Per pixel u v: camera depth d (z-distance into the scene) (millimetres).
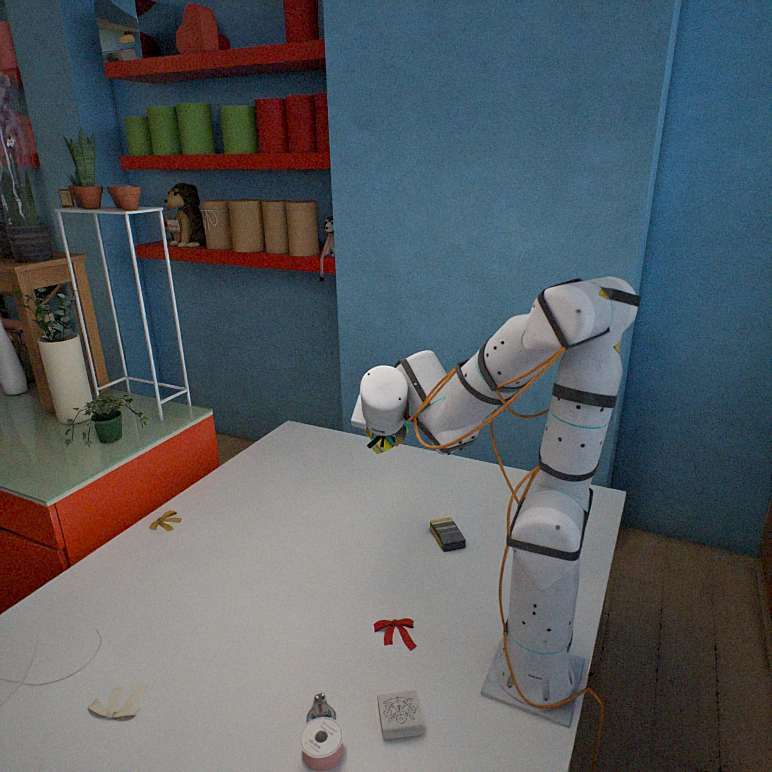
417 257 2539
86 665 1280
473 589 1479
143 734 1126
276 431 2329
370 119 2422
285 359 3546
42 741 1116
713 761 1824
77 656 1303
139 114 3401
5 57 3378
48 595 1485
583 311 889
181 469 2023
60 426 2015
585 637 1328
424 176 2404
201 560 1602
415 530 1711
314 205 2835
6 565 1787
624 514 2931
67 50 3156
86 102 3294
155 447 1900
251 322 3564
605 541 1648
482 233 2380
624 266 2189
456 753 1079
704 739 1891
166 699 1197
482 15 2112
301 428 2350
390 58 2304
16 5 3203
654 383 2653
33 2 3145
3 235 2014
